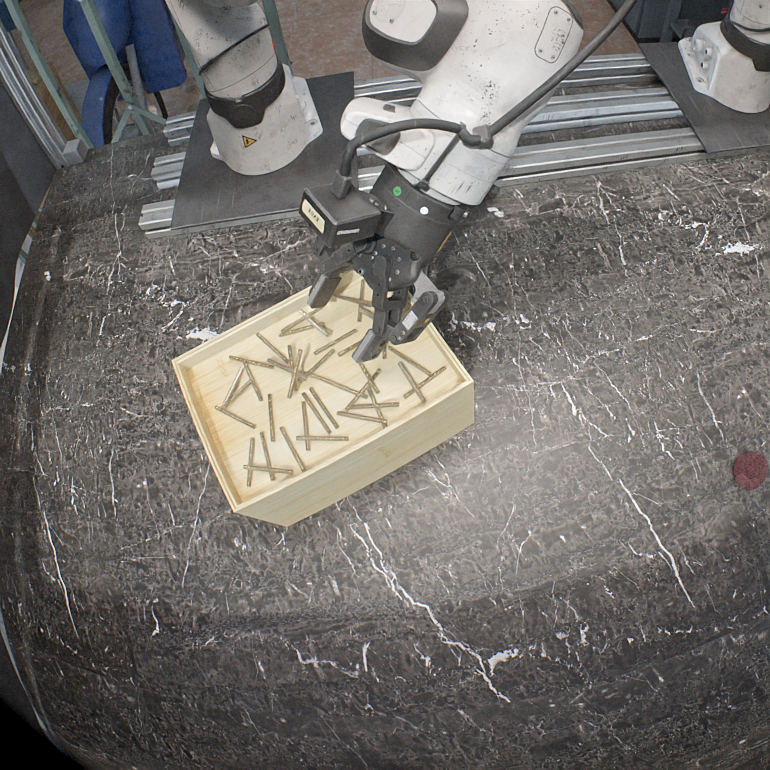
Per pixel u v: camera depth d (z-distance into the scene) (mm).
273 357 497
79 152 831
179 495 503
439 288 694
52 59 2543
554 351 638
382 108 403
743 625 401
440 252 729
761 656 368
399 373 492
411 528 503
